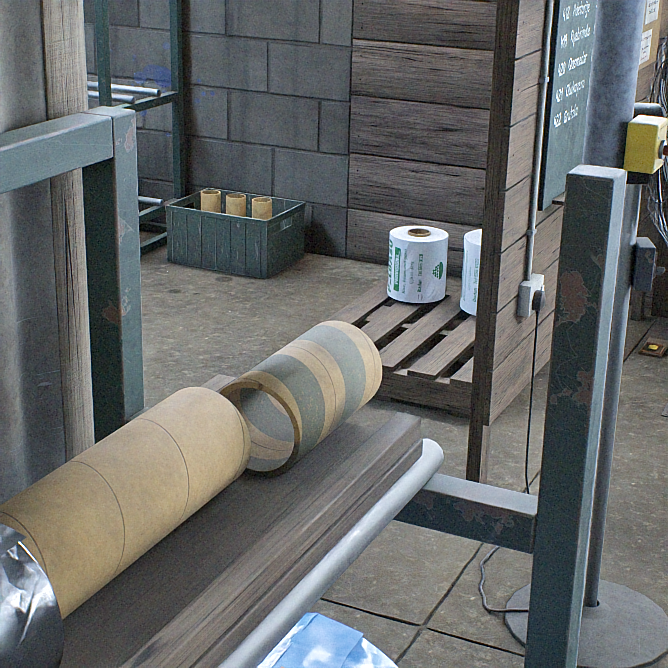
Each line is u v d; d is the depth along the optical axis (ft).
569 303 3.575
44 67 4.079
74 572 2.827
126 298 4.287
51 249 4.279
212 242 18.542
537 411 14.215
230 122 19.463
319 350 3.802
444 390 14.000
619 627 10.080
